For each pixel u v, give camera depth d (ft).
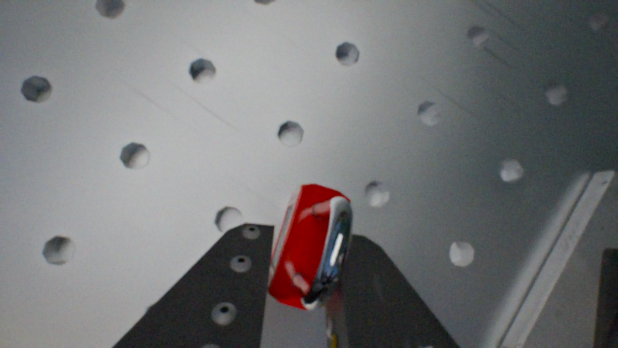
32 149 0.543
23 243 0.528
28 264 0.526
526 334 0.568
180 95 0.578
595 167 0.655
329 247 0.289
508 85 0.652
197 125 0.576
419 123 0.623
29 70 0.555
